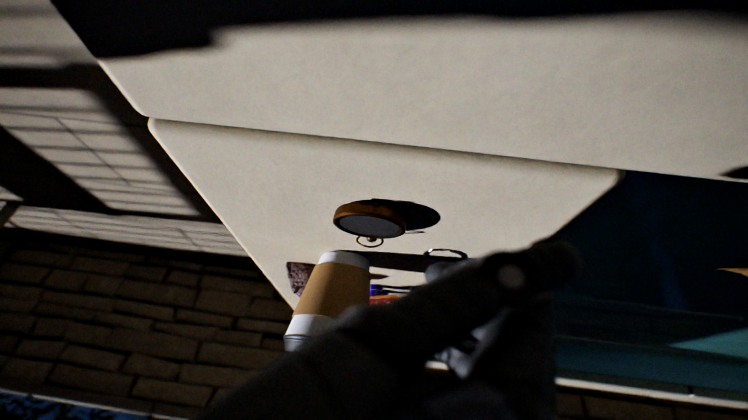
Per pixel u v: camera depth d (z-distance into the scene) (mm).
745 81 127
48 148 1210
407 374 75
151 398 1807
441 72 141
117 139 1098
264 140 201
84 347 1948
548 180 197
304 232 313
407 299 84
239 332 1998
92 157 1226
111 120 1012
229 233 1721
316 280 322
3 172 1441
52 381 1847
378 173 214
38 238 2345
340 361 70
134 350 1937
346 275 321
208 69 156
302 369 69
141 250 2221
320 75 151
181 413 1760
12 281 2146
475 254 307
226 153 216
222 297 2106
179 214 1588
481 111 157
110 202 1572
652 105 142
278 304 2092
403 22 124
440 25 124
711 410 1867
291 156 210
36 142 1184
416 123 170
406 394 71
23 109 1020
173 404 1953
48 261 2205
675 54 121
